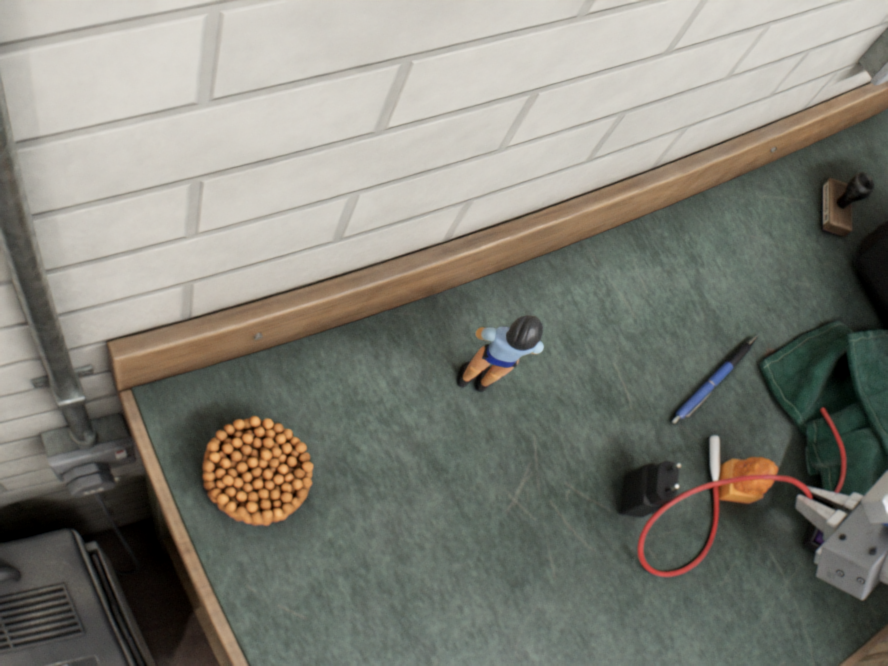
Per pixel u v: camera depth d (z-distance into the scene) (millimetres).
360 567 637
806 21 755
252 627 581
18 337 561
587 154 754
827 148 1068
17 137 394
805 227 981
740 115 879
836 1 754
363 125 536
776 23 723
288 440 666
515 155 682
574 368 804
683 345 847
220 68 426
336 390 733
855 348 833
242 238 586
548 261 871
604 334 835
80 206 465
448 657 603
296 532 643
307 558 631
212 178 505
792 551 725
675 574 687
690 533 720
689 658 639
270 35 424
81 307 565
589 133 717
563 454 746
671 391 812
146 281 576
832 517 648
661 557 700
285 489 630
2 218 396
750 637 660
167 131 447
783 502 758
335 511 663
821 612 686
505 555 673
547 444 749
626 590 673
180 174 486
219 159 492
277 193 556
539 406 771
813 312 909
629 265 891
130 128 431
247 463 633
